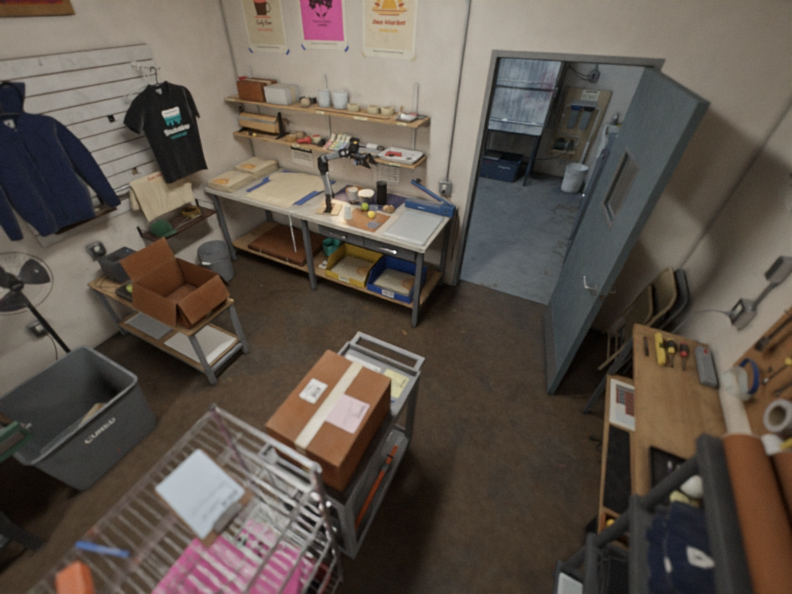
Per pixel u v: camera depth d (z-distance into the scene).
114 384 2.655
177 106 2.908
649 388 1.755
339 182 3.677
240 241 4.131
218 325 3.370
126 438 2.386
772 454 0.934
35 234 2.541
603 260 2.160
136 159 2.983
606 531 1.460
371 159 2.808
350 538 1.646
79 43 2.453
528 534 2.060
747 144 2.130
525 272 3.973
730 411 1.609
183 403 2.731
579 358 3.043
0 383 2.640
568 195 5.459
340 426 1.453
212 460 1.094
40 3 2.206
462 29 2.478
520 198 5.389
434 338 3.228
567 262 2.980
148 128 2.772
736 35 1.914
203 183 3.631
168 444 2.484
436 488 2.254
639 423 1.614
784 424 1.192
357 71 2.990
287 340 3.220
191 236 3.694
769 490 0.836
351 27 2.816
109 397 2.767
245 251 4.332
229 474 1.062
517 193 5.523
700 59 2.026
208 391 2.812
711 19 1.924
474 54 2.528
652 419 1.629
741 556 0.805
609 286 2.073
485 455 2.412
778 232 1.701
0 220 2.194
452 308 3.532
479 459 2.392
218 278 2.566
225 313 3.496
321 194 3.461
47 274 2.415
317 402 1.541
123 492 2.246
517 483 2.274
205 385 2.856
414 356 1.999
